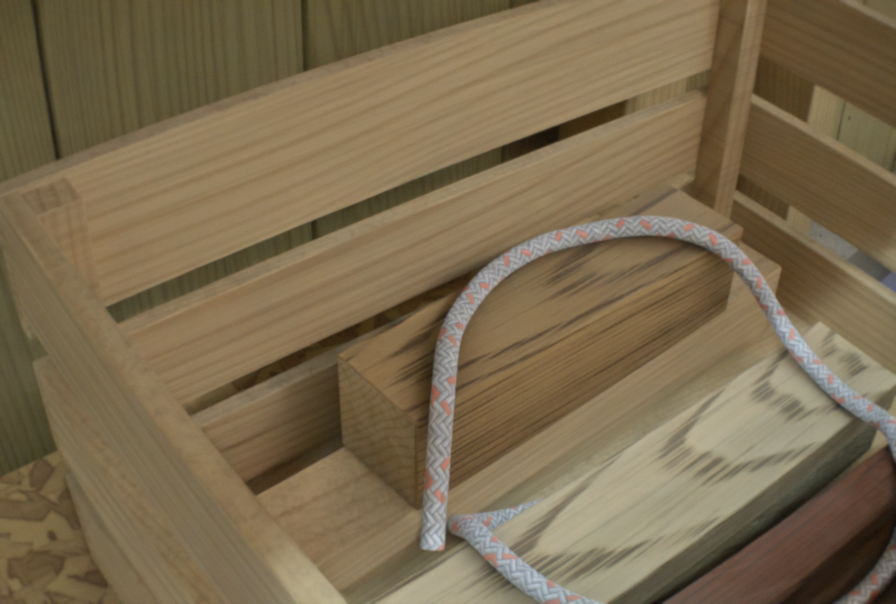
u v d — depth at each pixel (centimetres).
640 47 52.4
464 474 45.0
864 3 95.6
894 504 41.7
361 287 49.0
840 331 58.7
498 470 47.4
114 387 29.6
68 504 50.7
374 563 44.5
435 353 42.6
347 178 45.1
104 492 37.7
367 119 44.1
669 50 53.9
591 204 56.5
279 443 51.0
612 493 44.3
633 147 56.2
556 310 46.1
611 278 47.8
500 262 47.1
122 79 53.6
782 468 45.3
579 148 53.5
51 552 48.4
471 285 45.8
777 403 48.4
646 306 48.3
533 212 53.9
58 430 41.2
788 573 39.1
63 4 49.1
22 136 51.5
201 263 42.5
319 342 60.3
